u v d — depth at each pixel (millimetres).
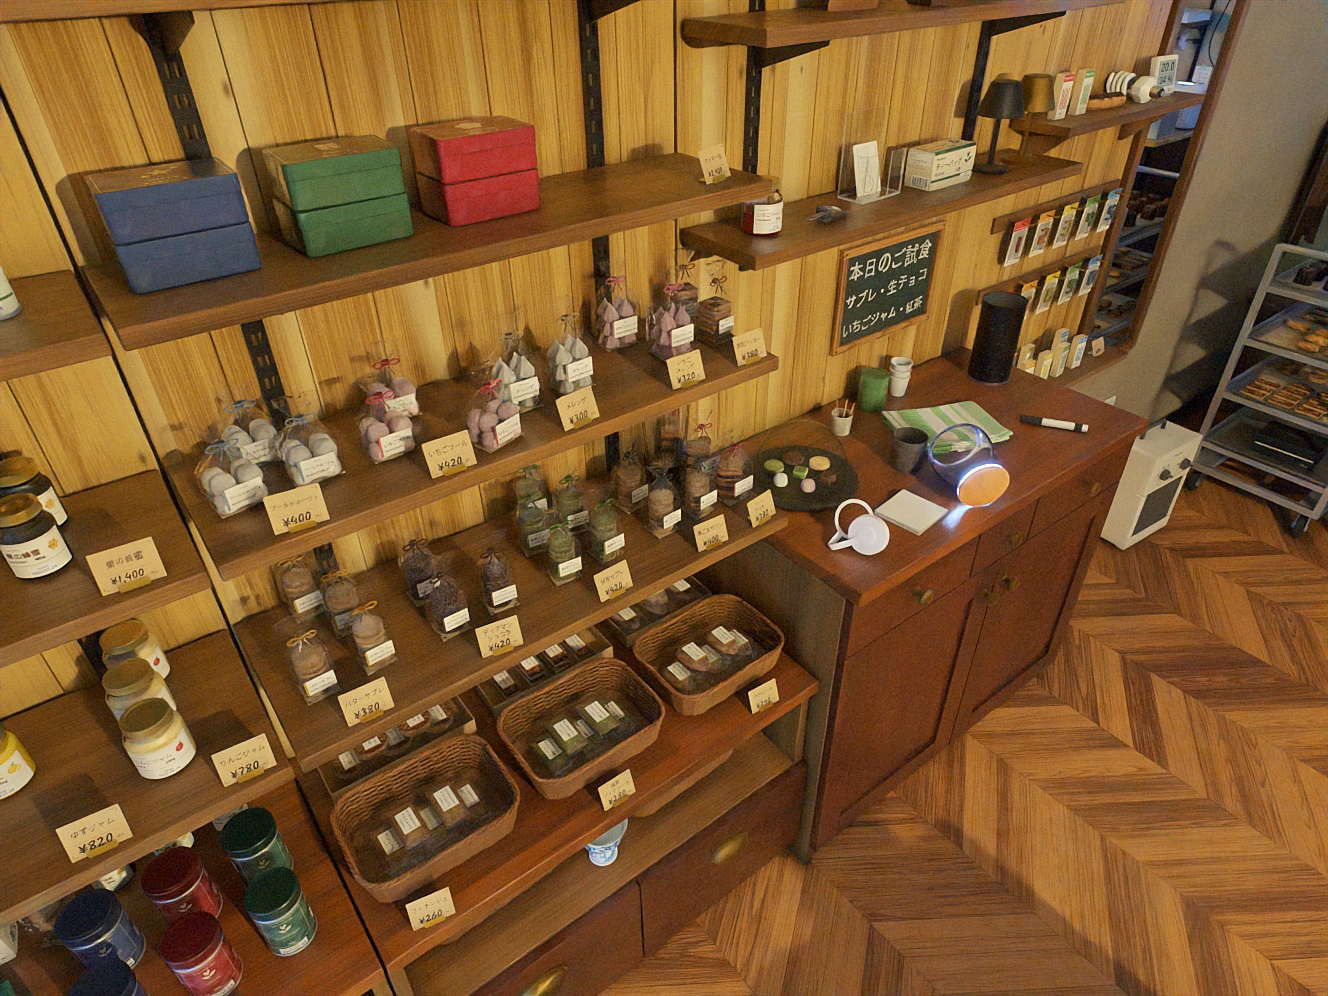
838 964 1755
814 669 1615
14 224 910
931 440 1784
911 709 1865
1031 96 1711
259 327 1102
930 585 1608
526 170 1078
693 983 1727
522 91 1186
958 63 1712
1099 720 2273
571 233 1062
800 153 1560
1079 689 2363
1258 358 3471
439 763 1419
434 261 968
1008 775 2132
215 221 886
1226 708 2301
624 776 1390
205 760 1071
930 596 1554
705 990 1716
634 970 1750
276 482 1072
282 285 896
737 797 1683
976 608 1807
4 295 825
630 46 1255
